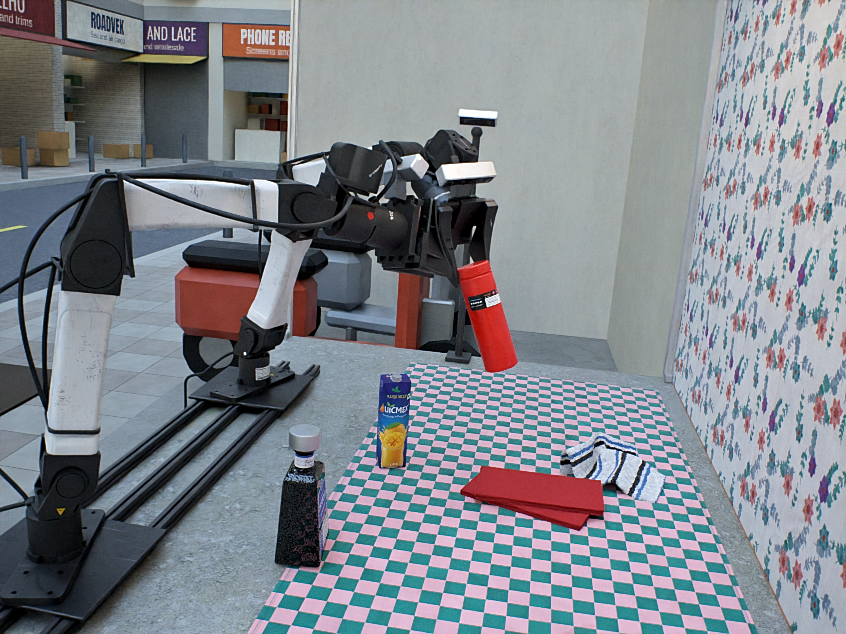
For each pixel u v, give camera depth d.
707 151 1.666
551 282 5.326
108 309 0.825
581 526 1.095
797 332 0.989
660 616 0.905
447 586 0.941
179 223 0.847
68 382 0.830
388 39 5.070
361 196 5.368
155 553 0.966
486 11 4.934
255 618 0.855
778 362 1.052
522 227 5.259
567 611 0.905
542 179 5.157
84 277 0.791
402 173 1.009
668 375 1.800
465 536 1.062
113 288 0.820
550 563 1.007
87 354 0.833
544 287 5.342
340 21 5.085
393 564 0.981
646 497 1.203
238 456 1.251
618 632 0.871
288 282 1.413
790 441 0.970
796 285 1.011
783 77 1.153
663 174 3.749
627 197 4.990
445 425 1.454
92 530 0.942
